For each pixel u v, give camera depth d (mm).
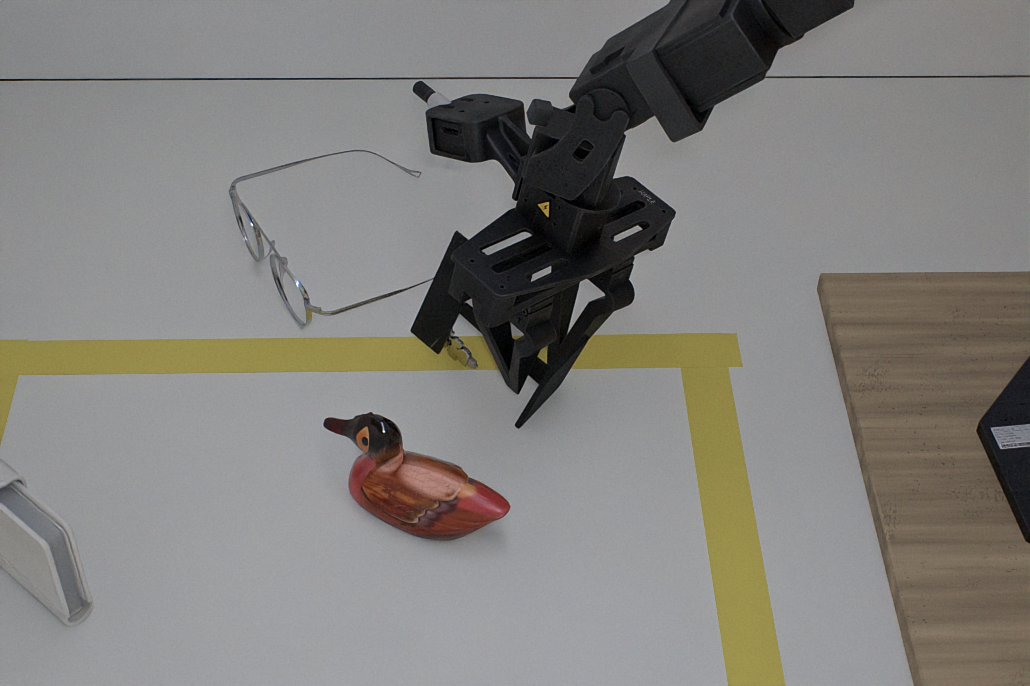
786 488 937
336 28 1191
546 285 868
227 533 906
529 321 892
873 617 873
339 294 1050
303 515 916
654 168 1151
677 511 923
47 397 979
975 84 1233
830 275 1047
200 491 927
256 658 846
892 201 1129
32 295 1043
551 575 889
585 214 876
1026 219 1118
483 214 1111
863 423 953
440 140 926
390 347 1015
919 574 874
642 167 1152
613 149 828
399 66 1217
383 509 897
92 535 903
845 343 1002
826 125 1192
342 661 846
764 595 882
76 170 1137
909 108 1209
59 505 918
